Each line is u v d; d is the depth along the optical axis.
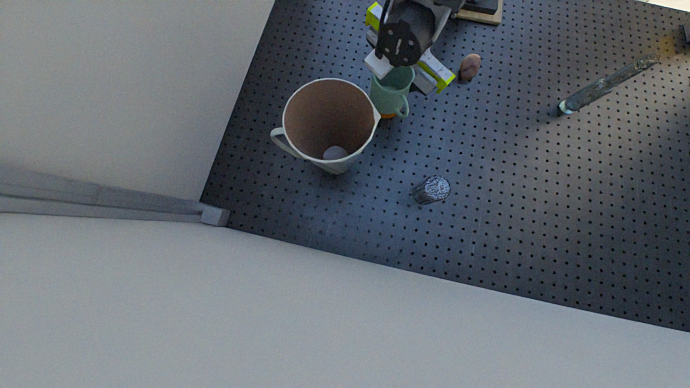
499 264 0.453
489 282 0.446
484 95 0.539
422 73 0.367
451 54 0.566
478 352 0.133
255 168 0.507
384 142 0.516
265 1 0.569
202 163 0.476
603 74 0.547
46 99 0.222
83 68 0.246
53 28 0.215
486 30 0.581
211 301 0.121
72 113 0.246
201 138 0.457
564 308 0.402
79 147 0.259
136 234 0.228
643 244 0.456
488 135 0.516
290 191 0.494
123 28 0.276
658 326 0.417
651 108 0.525
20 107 0.205
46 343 0.065
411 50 0.265
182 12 0.351
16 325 0.068
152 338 0.080
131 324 0.085
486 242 0.463
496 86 0.544
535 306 0.355
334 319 0.136
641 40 0.569
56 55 0.222
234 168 0.508
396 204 0.484
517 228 0.468
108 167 0.296
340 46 0.576
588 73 0.549
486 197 0.484
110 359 0.066
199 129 0.446
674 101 0.528
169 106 0.367
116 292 0.106
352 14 0.598
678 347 0.260
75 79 0.242
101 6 0.249
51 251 0.132
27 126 0.213
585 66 0.553
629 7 0.594
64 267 0.117
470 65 0.519
